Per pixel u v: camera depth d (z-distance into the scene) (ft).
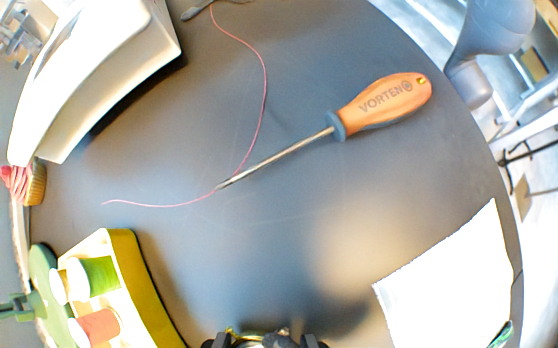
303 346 0.271
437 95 0.386
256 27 0.466
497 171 0.334
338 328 0.316
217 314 0.340
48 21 0.682
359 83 0.406
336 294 0.331
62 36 0.196
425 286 0.310
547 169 2.234
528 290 1.775
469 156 0.351
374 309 0.317
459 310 0.278
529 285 1.801
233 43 0.460
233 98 0.424
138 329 0.330
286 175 0.381
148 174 0.410
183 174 0.401
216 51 0.460
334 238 0.352
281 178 0.381
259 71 0.432
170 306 0.349
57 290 0.225
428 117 0.378
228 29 0.475
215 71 0.445
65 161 0.463
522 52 2.962
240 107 0.418
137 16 0.211
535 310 1.474
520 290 0.248
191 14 0.498
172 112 0.435
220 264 0.360
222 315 0.339
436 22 2.128
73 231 0.407
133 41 0.284
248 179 0.386
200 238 0.373
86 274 0.231
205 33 0.482
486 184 0.334
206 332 0.333
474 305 0.267
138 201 0.400
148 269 0.368
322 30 0.446
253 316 0.335
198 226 0.377
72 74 0.204
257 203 0.376
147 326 0.266
